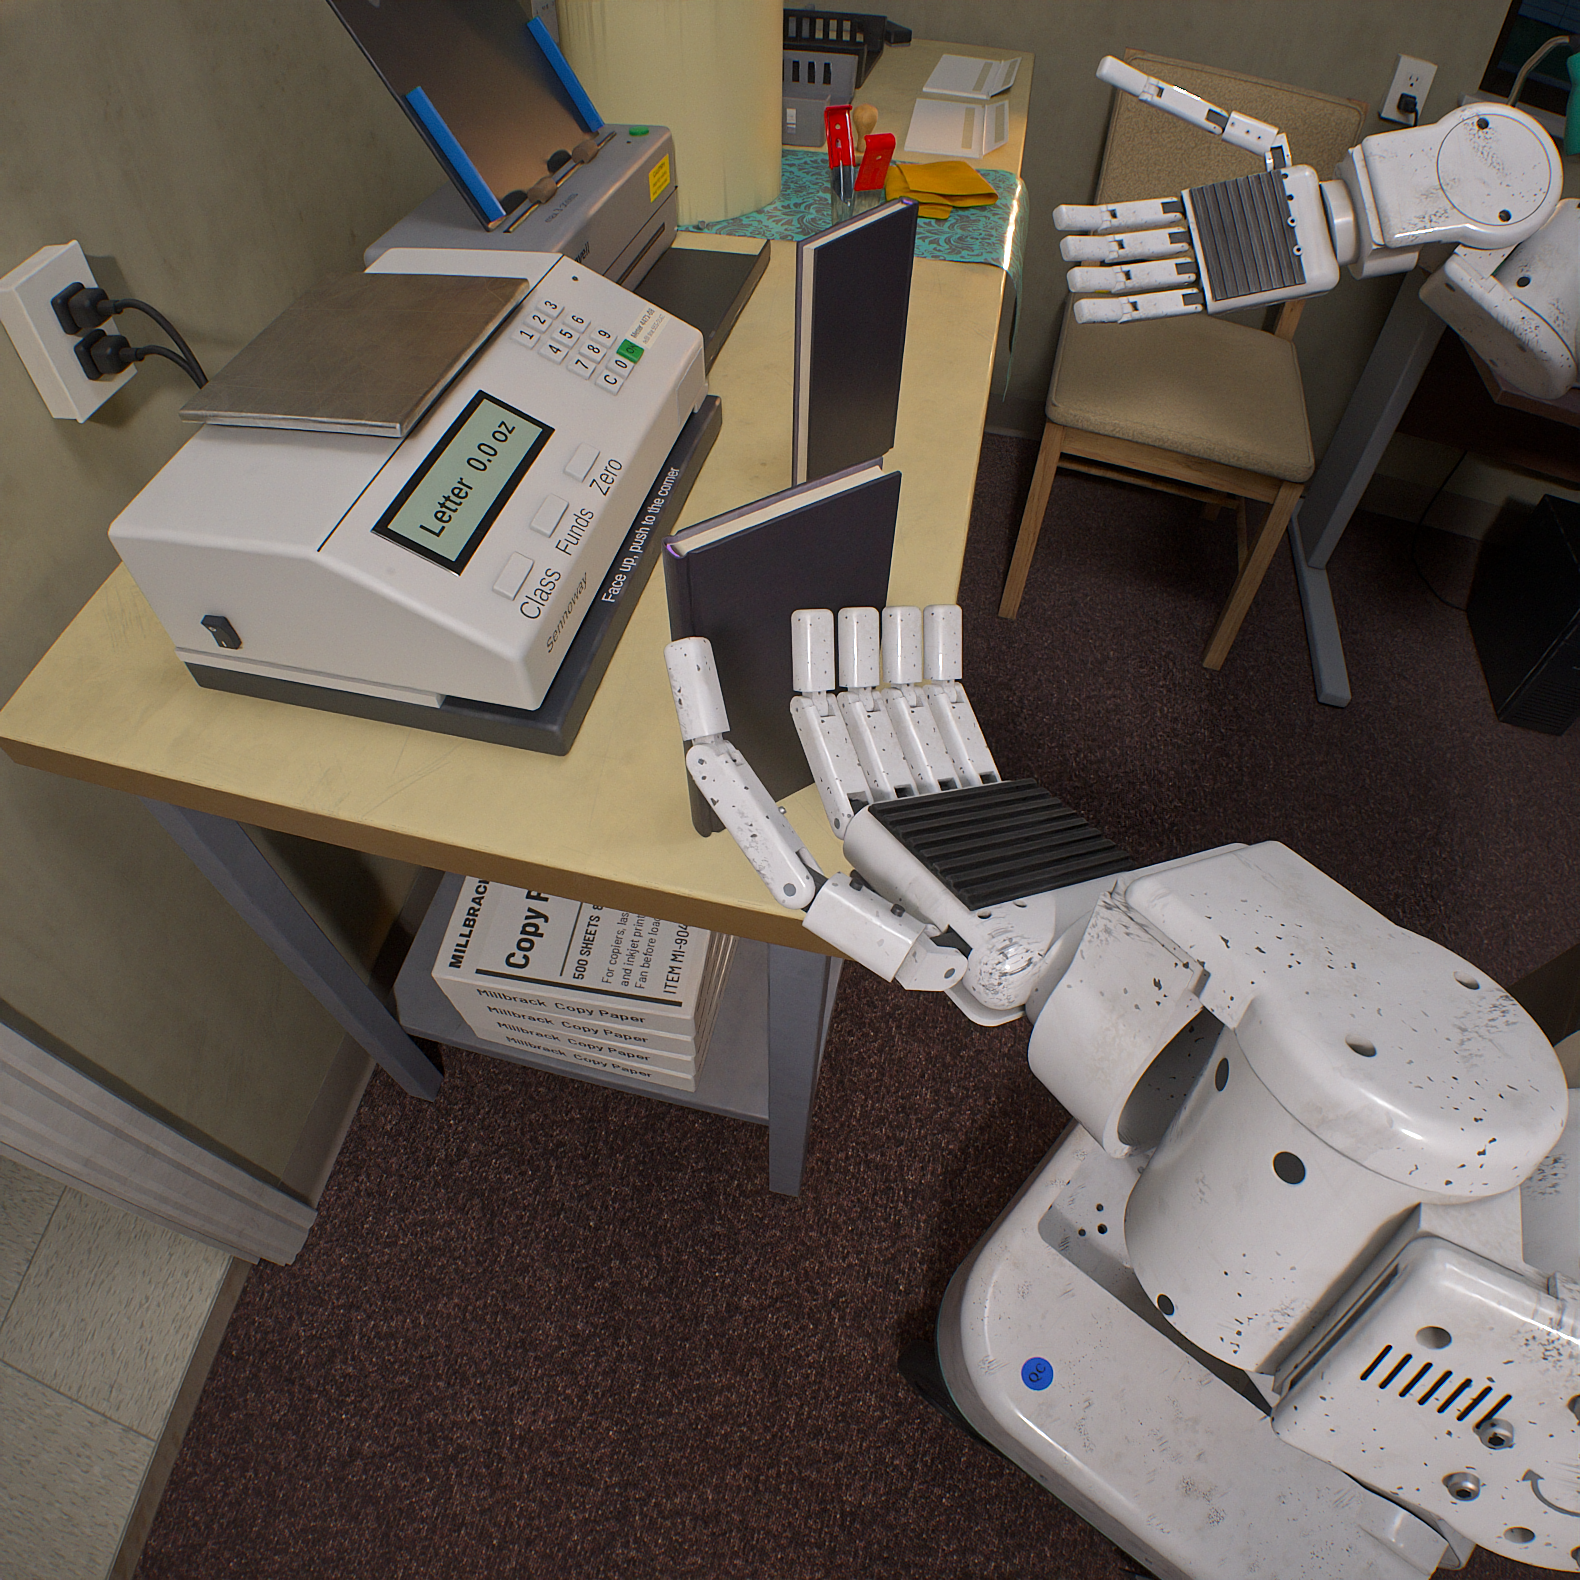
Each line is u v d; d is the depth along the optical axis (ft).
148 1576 3.022
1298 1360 0.656
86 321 1.861
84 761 1.887
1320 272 1.657
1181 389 4.916
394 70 2.048
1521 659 5.460
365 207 3.028
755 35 2.820
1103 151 5.409
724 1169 4.131
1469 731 5.627
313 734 1.897
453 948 3.257
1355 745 5.539
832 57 4.092
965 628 6.026
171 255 2.264
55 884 2.360
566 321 2.030
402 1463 3.381
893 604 2.116
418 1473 3.363
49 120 1.751
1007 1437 2.601
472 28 2.296
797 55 4.116
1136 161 4.900
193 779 1.832
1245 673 5.859
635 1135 4.212
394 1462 3.381
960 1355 2.714
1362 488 5.677
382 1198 4.007
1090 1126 0.832
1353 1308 0.608
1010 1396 2.549
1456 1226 0.563
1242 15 4.529
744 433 2.487
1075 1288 2.724
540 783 1.830
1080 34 4.870
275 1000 3.540
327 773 1.840
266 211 2.568
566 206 2.429
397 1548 3.190
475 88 2.302
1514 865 5.042
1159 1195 0.766
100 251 2.030
